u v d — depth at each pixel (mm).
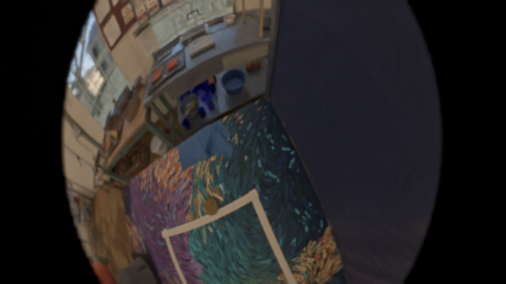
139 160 1012
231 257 363
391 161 102
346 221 276
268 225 417
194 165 505
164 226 383
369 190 173
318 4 147
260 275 330
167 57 761
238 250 377
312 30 208
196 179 482
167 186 460
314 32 205
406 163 58
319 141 355
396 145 86
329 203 373
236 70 1326
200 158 514
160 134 909
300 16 216
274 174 493
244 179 487
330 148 311
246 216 431
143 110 657
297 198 453
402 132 68
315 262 332
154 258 295
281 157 520
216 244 382
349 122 213
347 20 110
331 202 358
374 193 154
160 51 795
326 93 261
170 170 490
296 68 338
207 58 676
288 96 451
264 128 572
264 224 419
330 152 316
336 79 211
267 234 403
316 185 450
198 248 367
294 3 203
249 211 439
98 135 558
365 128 169
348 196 260
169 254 329
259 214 434
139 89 749
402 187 64
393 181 94
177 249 349
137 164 1007
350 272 221
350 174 244
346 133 232
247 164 510
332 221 368
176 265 312
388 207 100
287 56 352
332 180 335
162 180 469
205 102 1299
